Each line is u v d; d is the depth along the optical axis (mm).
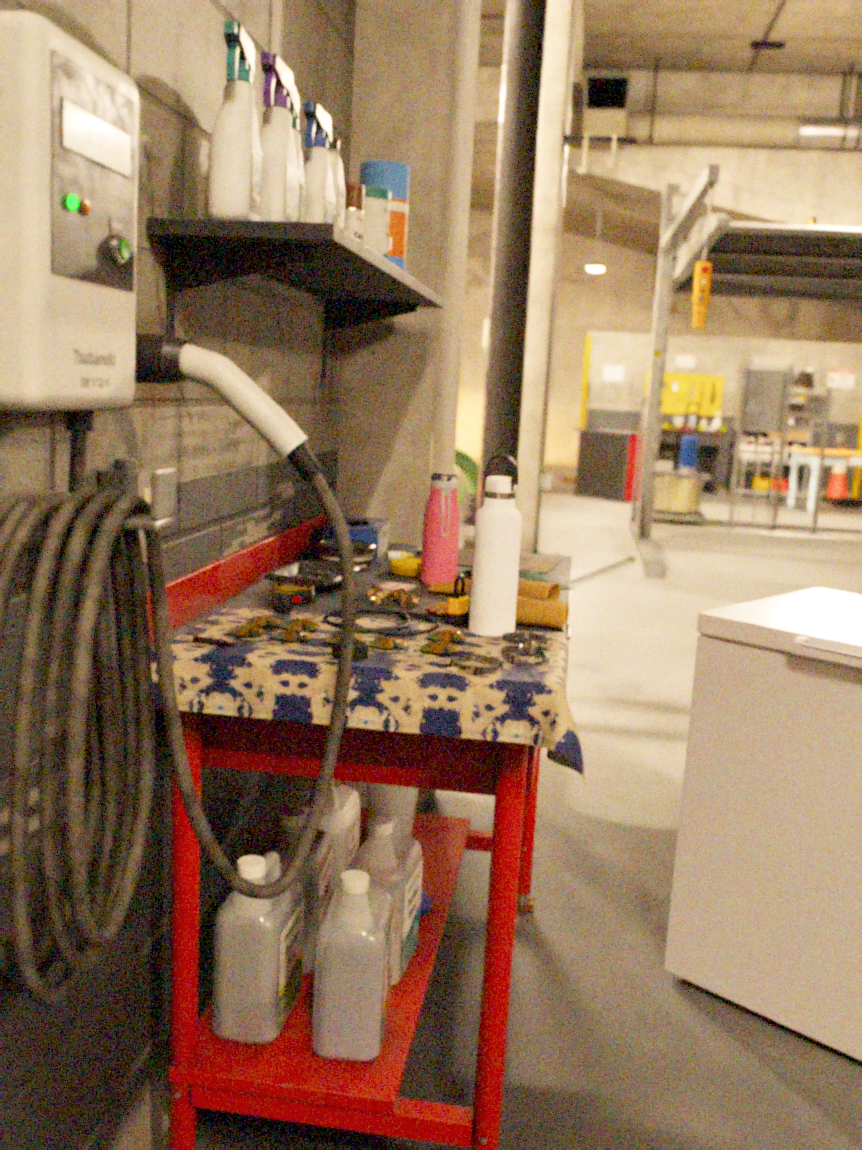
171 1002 1670
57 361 1042
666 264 9102
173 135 1536
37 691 1267
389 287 2079
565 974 2406
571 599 6860
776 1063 2113
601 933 2599
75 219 1051
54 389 1040
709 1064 2100
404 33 2551
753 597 7281
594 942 2555
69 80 1016
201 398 1735
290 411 2266
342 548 1322
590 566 8236
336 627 1727
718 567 8534
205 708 1512
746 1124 1927
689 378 15574
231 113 1465
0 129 974
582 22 11284
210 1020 1809
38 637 1016
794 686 2137
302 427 2373
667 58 12881
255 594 1960
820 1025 2156
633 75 13410
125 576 1178
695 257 7618
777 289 9700
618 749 3976
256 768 1635
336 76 2425
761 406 11018
